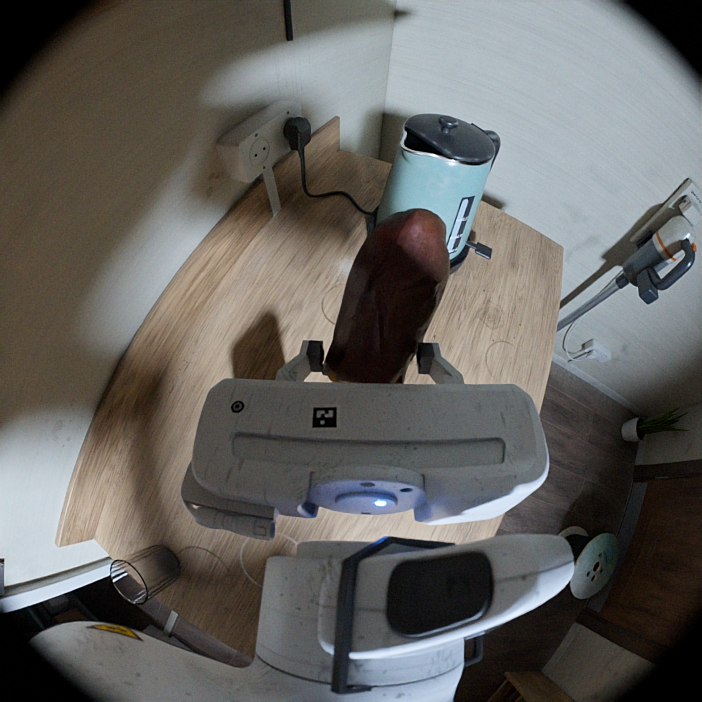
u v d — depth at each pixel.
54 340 0.193
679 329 0.663
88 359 0.249
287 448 0.140
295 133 0.333
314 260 0.462
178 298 0.363
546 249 0.502
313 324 0.426
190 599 0.277
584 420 1.258
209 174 0.310
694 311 0.556
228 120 0.278
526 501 1.125
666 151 0.302
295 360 0.194
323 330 0.423
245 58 0.222
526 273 0.476
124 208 0.219
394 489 0.121
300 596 0.072
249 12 0.166
